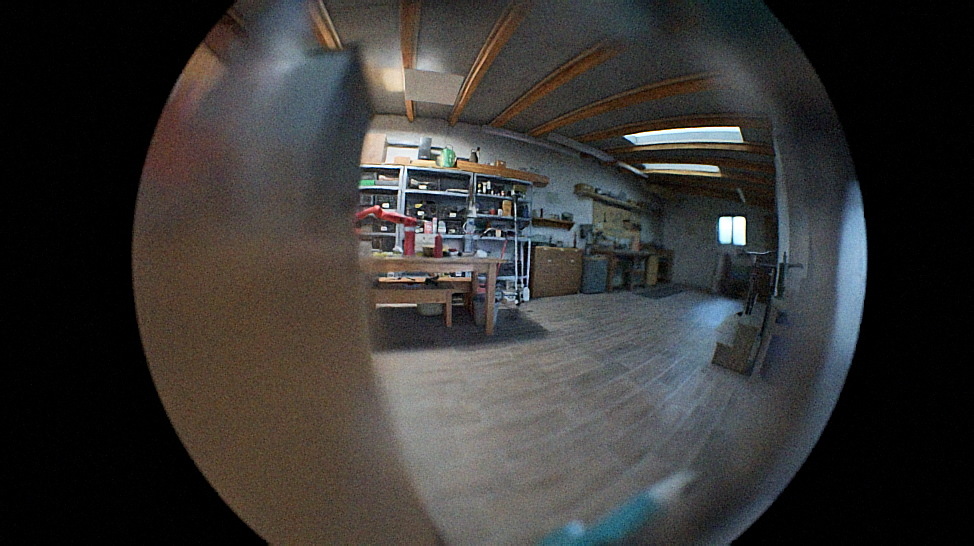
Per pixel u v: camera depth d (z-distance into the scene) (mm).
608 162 4263
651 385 1102
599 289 3962
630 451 624
